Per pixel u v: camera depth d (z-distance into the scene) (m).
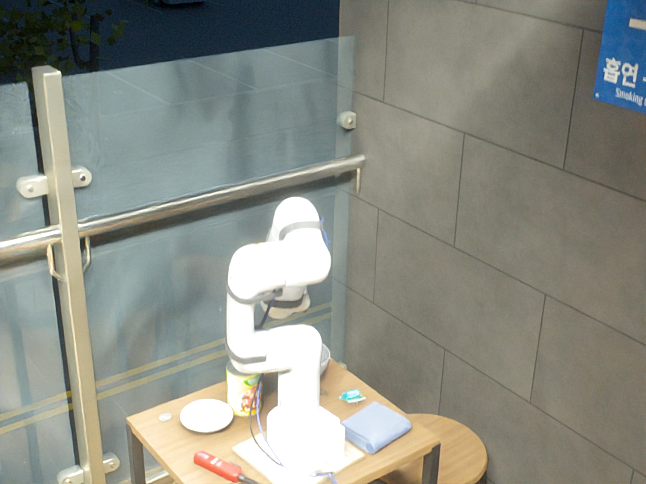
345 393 1.961
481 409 2.330
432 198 2.283
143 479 1.951
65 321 2.136
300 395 1.685
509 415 2.248
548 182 1.958
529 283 2.079
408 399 2.583
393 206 2.420
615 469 2.005
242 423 1.881
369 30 2.322
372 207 2.498
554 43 1.854
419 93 2.226
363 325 2.677
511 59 1.958
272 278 1.513
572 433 2.085
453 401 2.417
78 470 2.333
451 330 2.350
